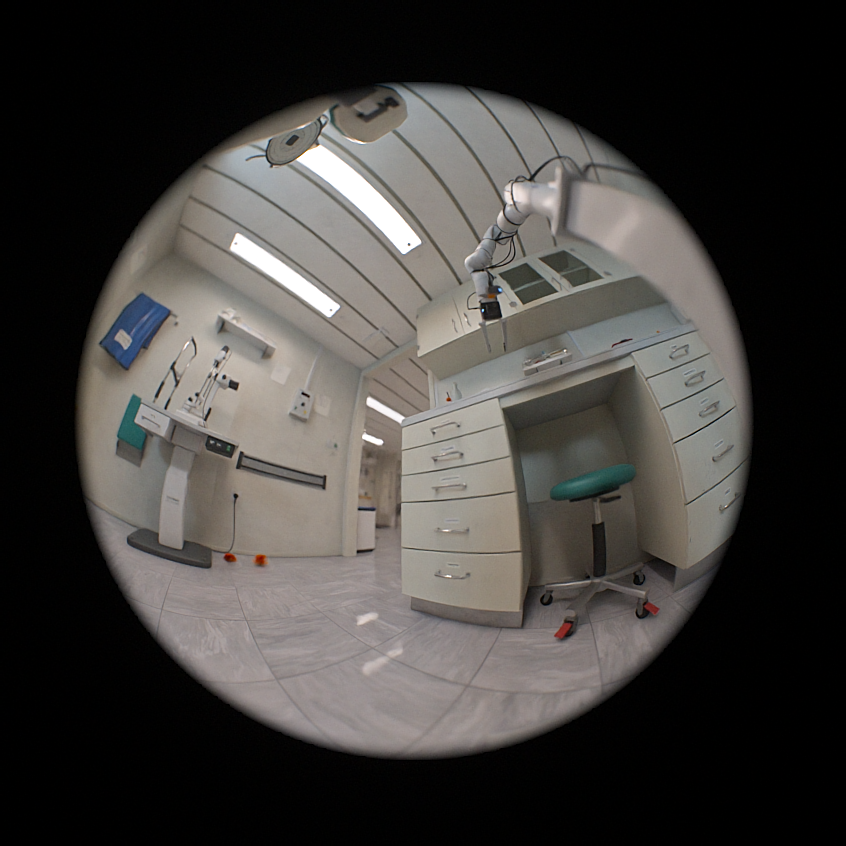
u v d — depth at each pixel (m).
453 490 0.644
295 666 0.153
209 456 0.829
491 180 0.549
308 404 1.590
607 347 0.757
